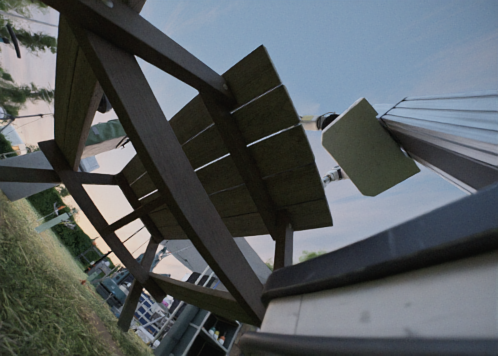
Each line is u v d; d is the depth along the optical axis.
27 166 1.075
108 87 0.268
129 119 0.281
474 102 0.217
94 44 0.242
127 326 0.964
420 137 0.335
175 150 0.354
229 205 0.814
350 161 0.684
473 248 0.064
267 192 0.670
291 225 0.683
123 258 1.052
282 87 0.477
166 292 1.193
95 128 0.864
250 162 0.617
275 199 0.683
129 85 0.288
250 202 0.748
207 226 0.378
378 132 0.582
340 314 0.098
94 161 1.640
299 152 0.552
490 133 0.167
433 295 0.067
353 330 0.084
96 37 0.246
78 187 0.929
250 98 0.538
